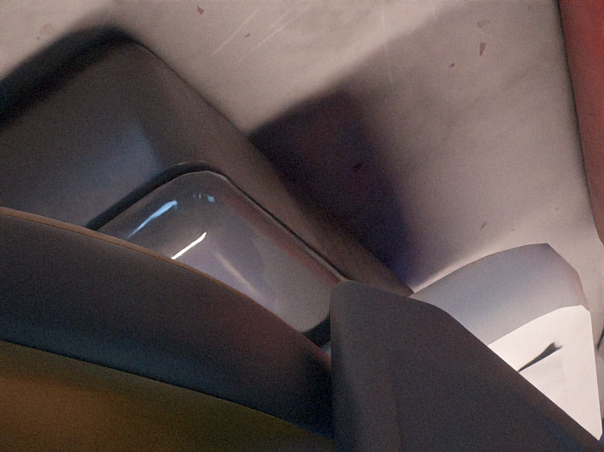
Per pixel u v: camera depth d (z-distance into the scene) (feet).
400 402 0.418
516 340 1.007
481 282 1.018
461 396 0.432
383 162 1.246
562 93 1.294
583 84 1.194
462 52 1.162
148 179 0.870
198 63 1.014
